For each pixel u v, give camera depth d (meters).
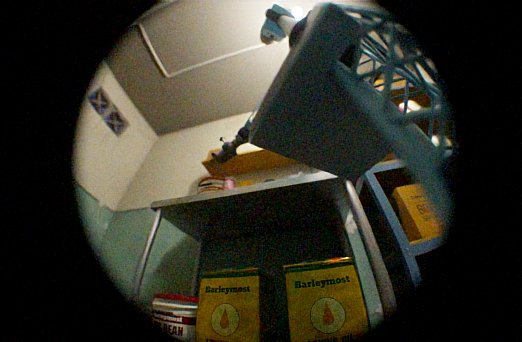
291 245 1.049
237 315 0.486
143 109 2.208
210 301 0.534
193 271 1.066
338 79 0.263
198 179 1.663
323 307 0.450
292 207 0.860
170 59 1.787
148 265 1.155
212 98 2.166
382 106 0.178
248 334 0.442
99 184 1.532
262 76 1.994
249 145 1.836
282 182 0.744
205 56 1.798
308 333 0.411
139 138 2.183
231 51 1.779
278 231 1.074
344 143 0.403
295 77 0.291
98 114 1.628
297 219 0.960
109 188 1.643
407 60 0.175
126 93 2.017
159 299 0.583
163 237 1.298
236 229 1.032
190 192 1.568
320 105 0.331
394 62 0.181
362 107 0.201
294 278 0.522
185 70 1.874
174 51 1.730
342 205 0.866
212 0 1.412
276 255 1.029
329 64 0.275
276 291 0.893
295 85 0.301
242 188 0.775
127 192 1.809
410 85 1.169
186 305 0.581
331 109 0.338
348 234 1.007
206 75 1.952
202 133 2.258
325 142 0.399
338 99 0.322
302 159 0.438
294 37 0.314
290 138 0.387
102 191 1.553
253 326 0.454
